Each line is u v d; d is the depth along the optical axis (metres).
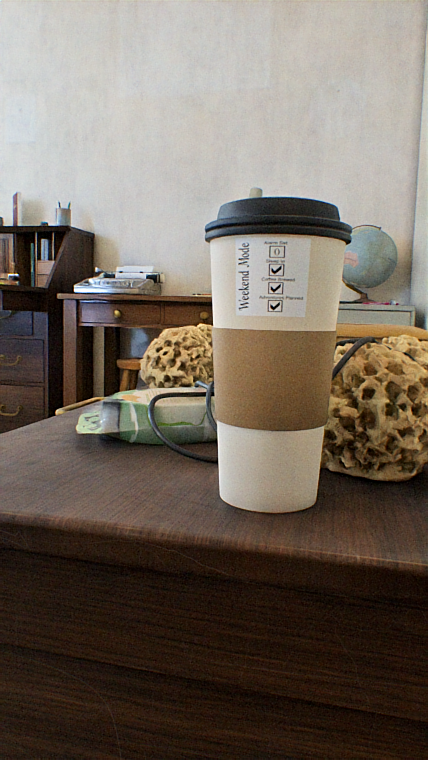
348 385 0.369
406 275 2.480
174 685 0.306
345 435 0.361
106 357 2.754
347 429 0.368
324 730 0.288
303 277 0.288
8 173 2.890
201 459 0.406
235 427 0.309
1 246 2.685
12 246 2.674
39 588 0.312
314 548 0.264
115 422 0.468
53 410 2.497
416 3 2.366
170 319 2.258
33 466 0.387
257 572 0.267
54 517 0.295
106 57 2.708
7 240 2.674
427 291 1.906
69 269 2.573
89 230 2.815
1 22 2.819
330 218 0.296
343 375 0.369
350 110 2.469
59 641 0.312
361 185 2.488
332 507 0.320
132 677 0.312
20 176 2.876
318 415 0.308
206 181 2.651
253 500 0.309
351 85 2.458
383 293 2.510
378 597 0.255
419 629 0.264
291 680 0.282
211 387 0.486
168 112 2.662
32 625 0.316
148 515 0.300
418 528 0.292
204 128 2.629
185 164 2.667
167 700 0.308
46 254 2.667
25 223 2.895
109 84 2.717
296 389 0.297
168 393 0.478
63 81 2.772
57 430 0.502
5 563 0.316
